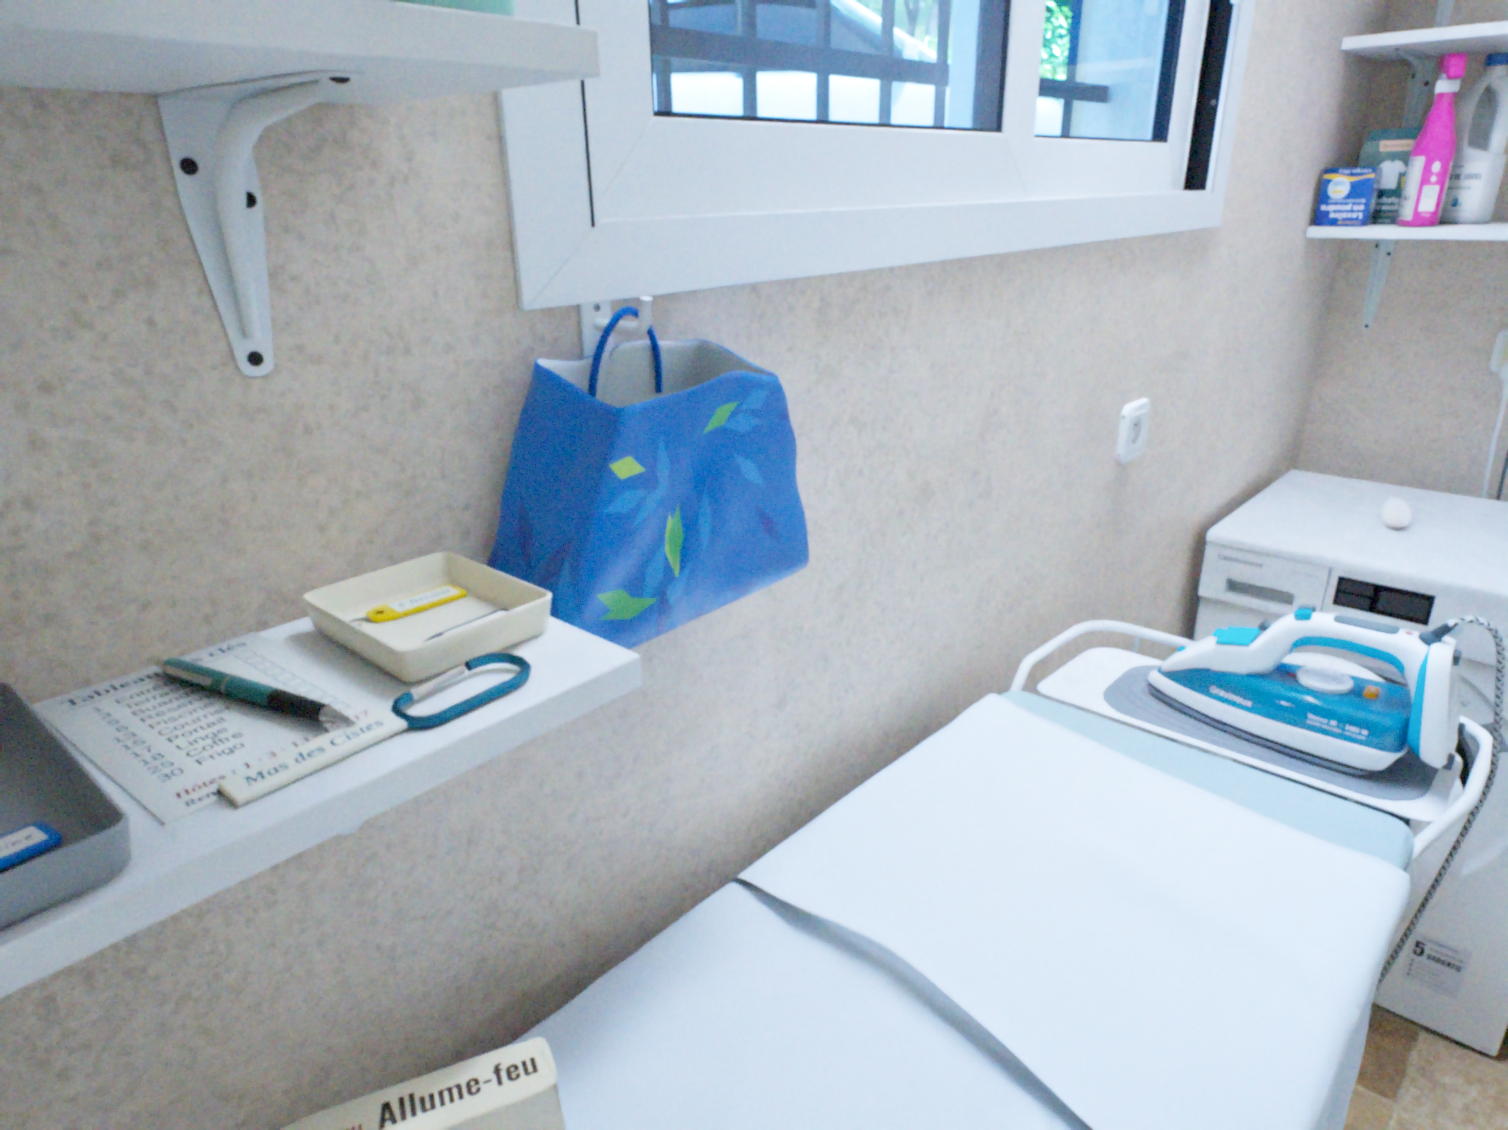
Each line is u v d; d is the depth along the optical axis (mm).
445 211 563
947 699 1193
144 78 386
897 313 922
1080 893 822
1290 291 1869
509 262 601
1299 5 1531
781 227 767
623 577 600
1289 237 1782
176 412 483
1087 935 776
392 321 555
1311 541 1689
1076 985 728
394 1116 437
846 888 831
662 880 860
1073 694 1167
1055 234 1104
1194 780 975
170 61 338
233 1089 596
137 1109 554
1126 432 1394
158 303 467
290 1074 623
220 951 568
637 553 604
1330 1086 659
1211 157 1410
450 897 686
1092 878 835
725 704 867
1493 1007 1674
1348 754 991
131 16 283
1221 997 716
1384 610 1598
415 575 577
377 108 521
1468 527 1741
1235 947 754
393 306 553
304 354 523
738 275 744
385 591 565
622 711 771
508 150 577
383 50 337
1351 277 2071
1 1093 499
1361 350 2097
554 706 468
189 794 392
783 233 770
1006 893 823
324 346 530
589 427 576
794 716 953
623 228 653
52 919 327
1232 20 1345
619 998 710
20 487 444
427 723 436
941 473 1053
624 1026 692
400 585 571
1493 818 1603
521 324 618
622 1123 628
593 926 806
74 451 456
